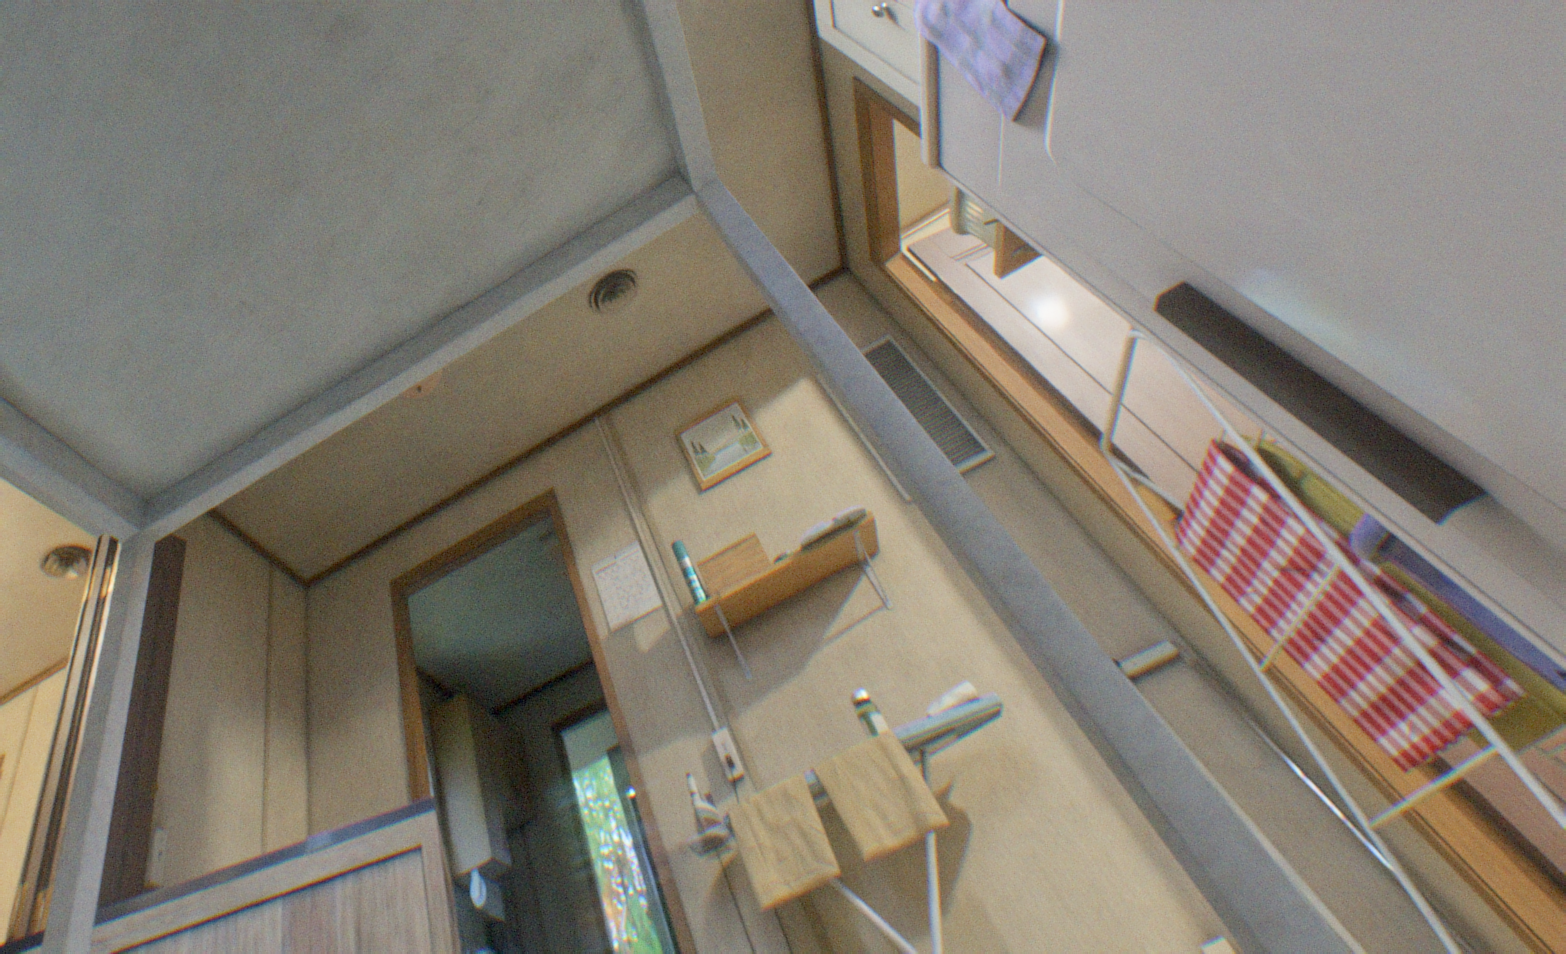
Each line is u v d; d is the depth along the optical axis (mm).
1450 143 351
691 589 2604
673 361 3407
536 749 4797
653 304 3161
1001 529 403
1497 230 348
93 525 769
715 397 3221
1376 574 977
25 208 574
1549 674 762
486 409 3292
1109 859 1865
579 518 3185
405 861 1323
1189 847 303
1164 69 481
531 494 3380
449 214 671
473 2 565
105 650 679
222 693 2810
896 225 2786
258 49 547
